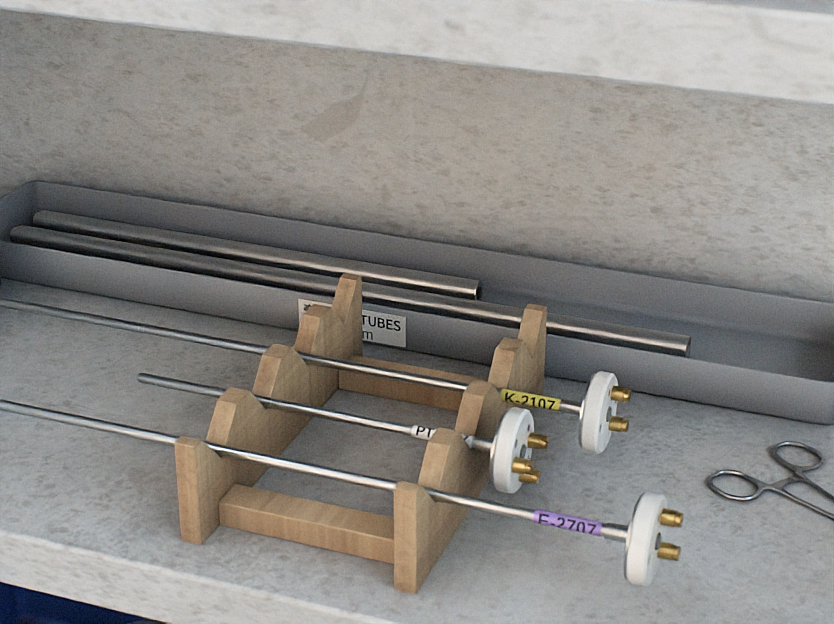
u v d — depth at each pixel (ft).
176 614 2.725
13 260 3.673
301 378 3.059
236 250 3.734
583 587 2.653
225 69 3.770
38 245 3.803
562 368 3.275
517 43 2.077
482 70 3.538
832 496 2.888
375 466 2.988
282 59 3.705
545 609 2.599
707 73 2.004
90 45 3.876
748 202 3.446
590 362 3.246
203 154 3.890
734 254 3.507
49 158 4.060
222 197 3.922
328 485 2.929
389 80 3.629
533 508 2.864
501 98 3.550
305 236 3.785
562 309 3.563
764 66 1.975
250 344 3.106
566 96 3.493
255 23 2.202
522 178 3.613
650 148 3.474
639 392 3.246
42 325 3.504
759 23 1.955
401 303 3.509
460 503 2.624
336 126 3.727
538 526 2.813
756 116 3.361
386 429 2.840
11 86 4.009
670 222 3.529
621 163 3.513
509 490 2.744
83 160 4.025
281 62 3.709
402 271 3.612
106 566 2.737
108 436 3.082
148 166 3.962
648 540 2.464
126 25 3.816
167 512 2.848
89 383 3.271
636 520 2.475
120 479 2.945
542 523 2.582
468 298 3.559
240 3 2.197
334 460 3.007
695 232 3.518
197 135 3.874
